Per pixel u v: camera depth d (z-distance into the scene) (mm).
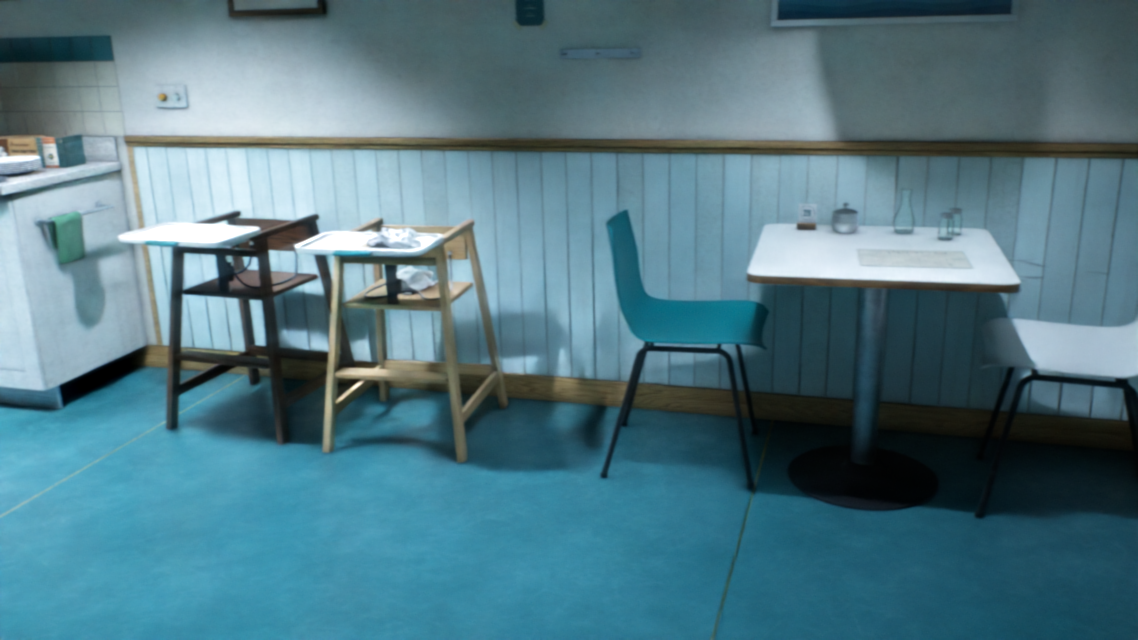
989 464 3262
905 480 3124
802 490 3112
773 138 3389
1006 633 2385
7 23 4147
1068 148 3118
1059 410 3367
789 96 3335
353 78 3770
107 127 4146
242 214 4075
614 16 3425
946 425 3484
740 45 3334
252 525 3000
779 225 3353
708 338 3118
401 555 2809
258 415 3843
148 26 3959
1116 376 2670
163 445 3592
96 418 3858
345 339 3929
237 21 3841
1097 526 2859
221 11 3848
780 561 2724
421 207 3833
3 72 4218
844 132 3317
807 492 3092
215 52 3906
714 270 3572
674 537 2864
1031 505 2989
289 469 3370
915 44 3179
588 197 3630
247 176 4017
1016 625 2415
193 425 3764
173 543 2909
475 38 3589
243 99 3930
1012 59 3112
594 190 3616
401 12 3641
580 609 2530
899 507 2985
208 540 2920
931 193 3287
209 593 2648
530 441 3538
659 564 2726
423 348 4009
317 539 2908
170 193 4146
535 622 2481
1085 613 2454
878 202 3343
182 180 4111
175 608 2584
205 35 3898
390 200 3863
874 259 2861
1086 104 3089
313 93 3835
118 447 3586
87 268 4042
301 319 4137
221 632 2476
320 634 2457
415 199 3831
